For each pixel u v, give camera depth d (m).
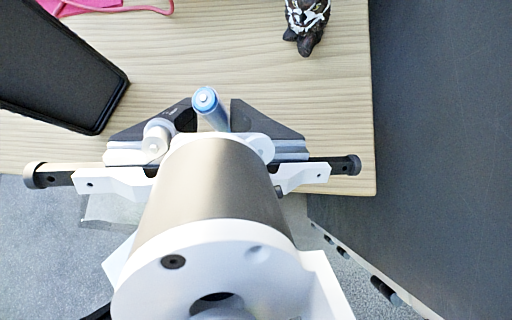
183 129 0.162
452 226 0.146
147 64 0.254
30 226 1.247
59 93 0.198
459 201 0.141
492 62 0.121
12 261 1.222
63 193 1.256
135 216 1.169
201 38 0.250
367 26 0.224
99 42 0.270
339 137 0.207
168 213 0.058
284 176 0.111
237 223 0.054
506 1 0.115
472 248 0.130
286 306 0.069
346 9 0.231
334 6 0.233
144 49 0.258
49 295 1.155
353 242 0.339
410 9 0.204
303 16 0.188
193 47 0.249
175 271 0.051
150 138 0.100
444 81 0.157
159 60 0.252
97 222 1.192
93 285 1.132
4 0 0.145
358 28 0.225
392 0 0.239
